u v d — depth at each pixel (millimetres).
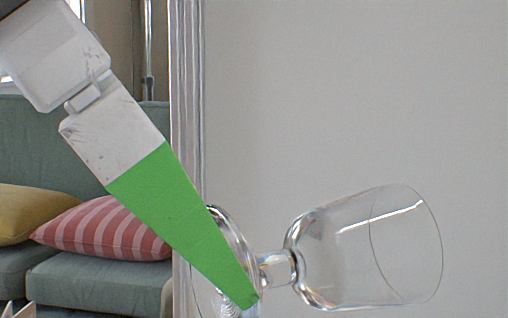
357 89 959
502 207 926
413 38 929
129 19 5601
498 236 933
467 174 933
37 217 2695
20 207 2672
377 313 995
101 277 2431
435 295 968
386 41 939
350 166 977
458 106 924
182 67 1003
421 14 922
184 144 1019
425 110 937
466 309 958
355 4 944
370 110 958
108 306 2411
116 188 288
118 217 2493
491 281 944
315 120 982
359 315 1003
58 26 293
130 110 284
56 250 2709
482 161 925
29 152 3090
